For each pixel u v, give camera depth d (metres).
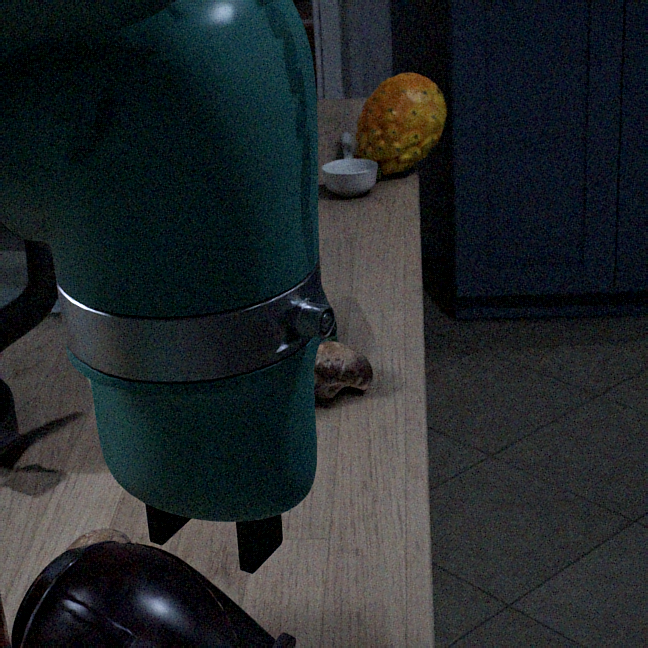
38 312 0.851
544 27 2.786
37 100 0.341
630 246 2.970
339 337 0.964
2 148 0.350
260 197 0.348
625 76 2.812
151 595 0.558
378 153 1.262
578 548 2.258
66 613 0.554
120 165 0.338
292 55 0.350
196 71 0.327
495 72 2.832
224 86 0.330
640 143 2.871
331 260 1.101
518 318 3.118
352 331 0.972
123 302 0.356
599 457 2.525
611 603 2.116
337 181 1.225
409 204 1.215
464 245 2.991
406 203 1.218
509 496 2.419
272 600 0.681
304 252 0.370
